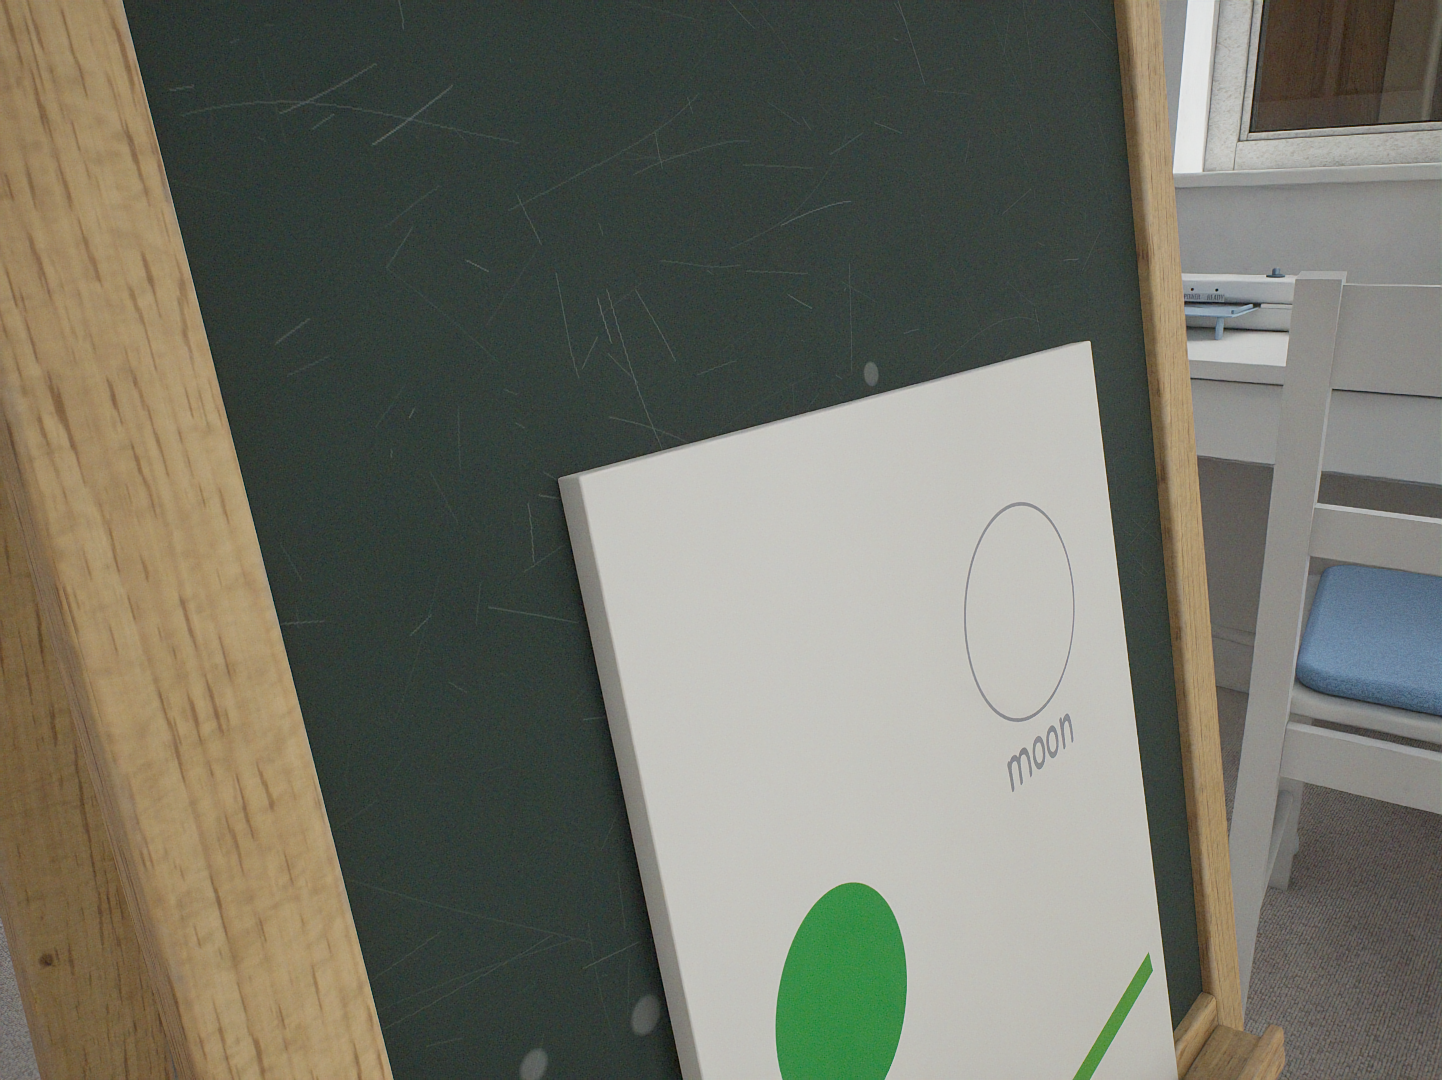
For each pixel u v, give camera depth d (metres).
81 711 0.205
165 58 0.213
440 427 0.259
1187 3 1.829
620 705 0.289
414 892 0.255
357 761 0.245
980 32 0.432
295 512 0.234
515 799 0.276
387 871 0.250
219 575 0.215
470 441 0.265
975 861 0.412
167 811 0.208
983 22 0.434
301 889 0.227
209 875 0.214
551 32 0.281
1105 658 0.493
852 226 0.374
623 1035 0.303
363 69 0.243
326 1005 0.232
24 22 0.189
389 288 0.249
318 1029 0.231
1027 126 0.461
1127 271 0.534
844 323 0.371
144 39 0.211
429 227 0.256
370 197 0.245
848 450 0.357
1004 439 0.429
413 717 0.255
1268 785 1.047
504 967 0.274
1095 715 0.485
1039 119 0.468
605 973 0.298
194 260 0.218
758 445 0.326
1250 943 1.086
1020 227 0.457
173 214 0.208
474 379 0.265
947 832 0.398
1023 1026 0.437
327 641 0.239
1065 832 0.464
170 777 0.208
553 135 0.282
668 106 0.311
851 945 0.356
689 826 0.304
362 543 0.245
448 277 0.260
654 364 0.308
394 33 0.249
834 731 0.351
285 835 0.225
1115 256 0.524
